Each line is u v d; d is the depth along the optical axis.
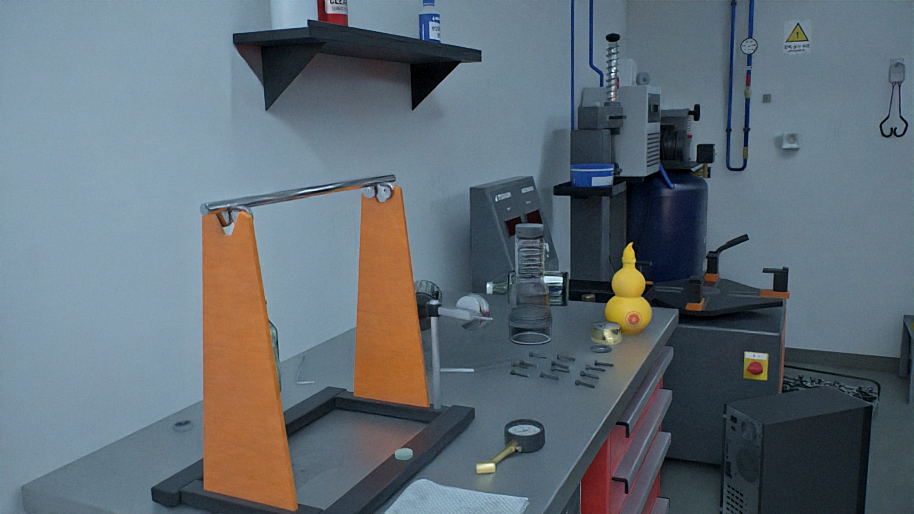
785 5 3.854
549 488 0.983
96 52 1.110
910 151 3.735
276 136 1.494
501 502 0.935
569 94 3.280
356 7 1.729
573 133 2.943
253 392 0.890
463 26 2.259
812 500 2.408
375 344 1.228
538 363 1.483
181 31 1.256
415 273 2.061
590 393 1.315
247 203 0.886
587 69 3.520
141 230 1.202
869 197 3.845
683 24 4.074
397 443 1.133
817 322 4.050
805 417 2.342
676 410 2.885
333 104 1.666
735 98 4.029
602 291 2.391
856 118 3.808
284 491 0.896
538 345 1.599
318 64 1.608
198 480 0.981
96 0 1.105
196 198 1.307
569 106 3.289
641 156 3.365
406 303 1.190
